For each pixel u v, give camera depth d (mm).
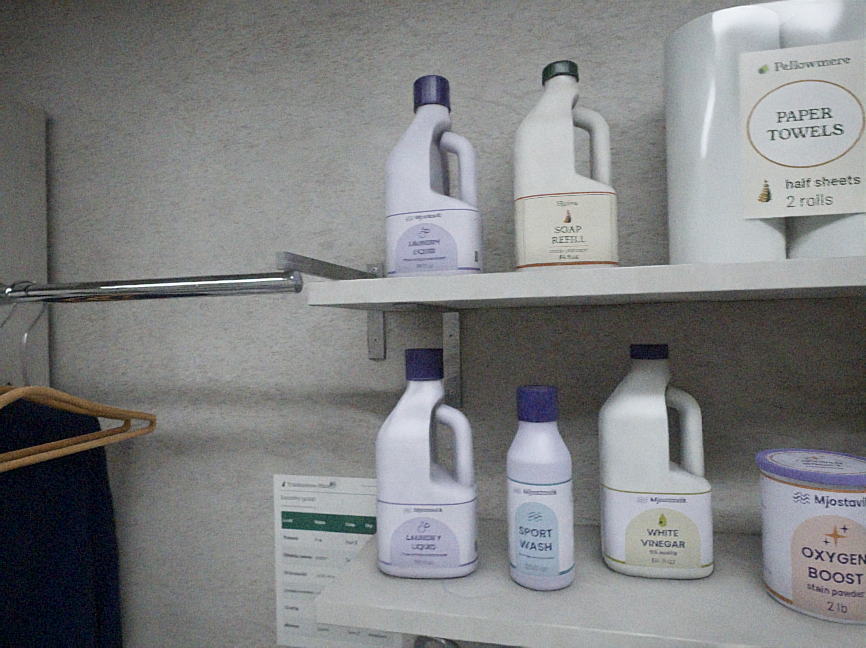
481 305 681
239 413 899
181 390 926
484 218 803
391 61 839
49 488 804
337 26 861
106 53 967
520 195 628
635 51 753
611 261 609
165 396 934
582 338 768
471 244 634
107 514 887
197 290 592
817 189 543
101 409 756
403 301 548
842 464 540
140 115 949
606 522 621
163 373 935
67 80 988
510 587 585
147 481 942
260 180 892
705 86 574
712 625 503
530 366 785
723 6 726
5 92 1022
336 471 857
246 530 895
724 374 724
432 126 650
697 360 732
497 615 529
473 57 808
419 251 639
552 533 571
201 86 920
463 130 811
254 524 891
